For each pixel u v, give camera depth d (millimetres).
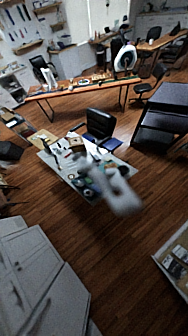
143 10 3689
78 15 3009
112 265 1281
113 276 1234
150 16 3639
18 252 1003
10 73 2680
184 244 1171
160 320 1038
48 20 2711
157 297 1112
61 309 860
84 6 2948
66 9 2796
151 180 1713
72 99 3238
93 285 1220
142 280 1186
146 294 1132
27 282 847
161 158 1878
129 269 1244
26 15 2455
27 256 1025
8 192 1967
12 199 1887
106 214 1562
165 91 1178
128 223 1469
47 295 874
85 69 4139
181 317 1030
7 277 786
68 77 3597
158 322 1034
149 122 1477
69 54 3129
